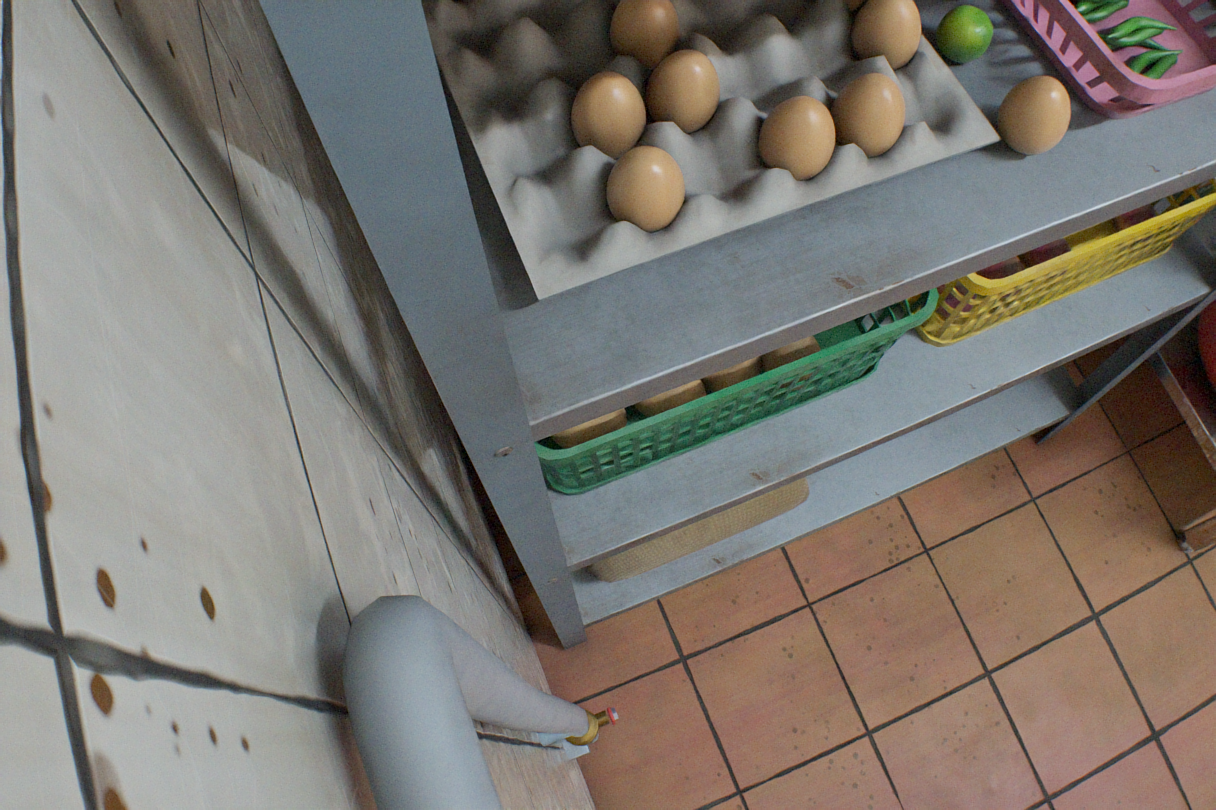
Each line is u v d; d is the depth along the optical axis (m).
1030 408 1.236
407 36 0.210
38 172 0.134
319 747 0.173
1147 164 0.527
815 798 1.155
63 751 0.086
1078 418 1.364
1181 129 0.539
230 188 0.293
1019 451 1.345
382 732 0.173
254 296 0.275
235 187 0.303
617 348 0.484
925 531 1.300
